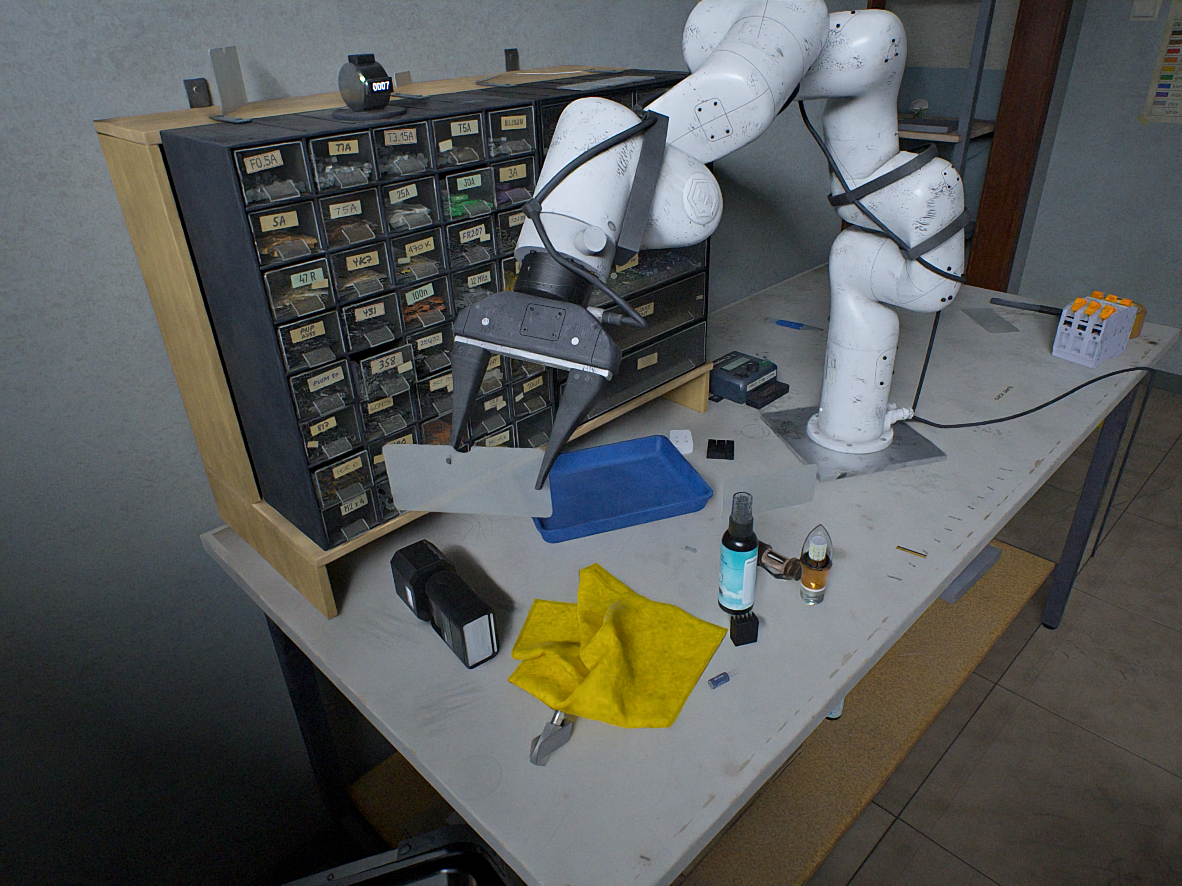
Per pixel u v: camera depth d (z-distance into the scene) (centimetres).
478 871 83.2
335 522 88.2
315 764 127.0
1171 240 277.9
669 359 127.5
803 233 191.6
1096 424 127.0
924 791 153.8
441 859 82.3
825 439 118.3
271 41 94.4
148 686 110.5
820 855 123.5
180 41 87.9
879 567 95.5
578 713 76.2
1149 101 267.9
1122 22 265.4
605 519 100.8
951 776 156.5
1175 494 237.3
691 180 64.4
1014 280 311.9
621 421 129.9
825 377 116.5
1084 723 166.4
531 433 108.0
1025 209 290.8
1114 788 153.0
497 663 84.0
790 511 106.3
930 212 92.6
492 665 83.8
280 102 93.1
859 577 94.1
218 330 84.9
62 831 108.7
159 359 97.3
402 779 138.1
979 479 111.4
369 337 82.2
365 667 84.2
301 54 97.3
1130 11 262.9
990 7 256.2
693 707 78.0
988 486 109.8
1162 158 271.2
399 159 78.5
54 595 97.8
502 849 66.6
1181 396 291.2
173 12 86.5
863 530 102.1
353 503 87.5
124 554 102.2
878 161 95.3
